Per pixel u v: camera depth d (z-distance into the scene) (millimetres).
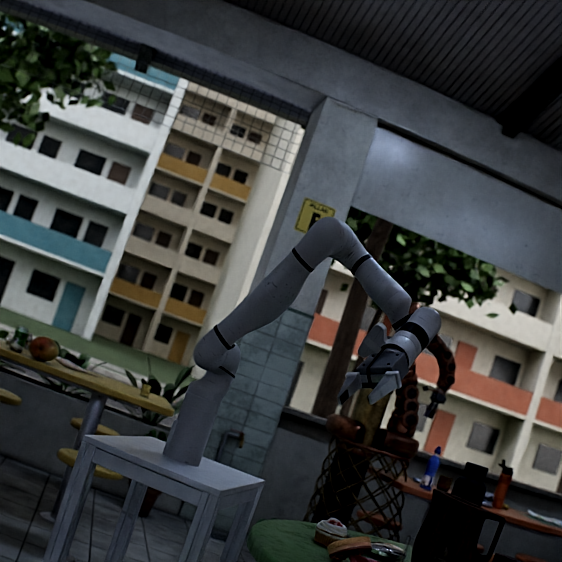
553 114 5473
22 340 3574
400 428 4131
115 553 2159
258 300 1919
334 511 3915
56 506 3741
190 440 1943
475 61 5229
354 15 5159
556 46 4880
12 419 4750
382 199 5425
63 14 5836
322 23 5297
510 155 5548
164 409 3591
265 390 5076
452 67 5347
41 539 3338
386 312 1807
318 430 5235
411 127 5396
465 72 5355
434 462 4033
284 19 5354
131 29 5236
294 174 5398
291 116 6223
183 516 4920
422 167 5501
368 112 5337
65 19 5874
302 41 5267
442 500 1494
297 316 5146
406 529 5327
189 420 1950
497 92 5443
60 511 1779
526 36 4891
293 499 5174
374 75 5362
